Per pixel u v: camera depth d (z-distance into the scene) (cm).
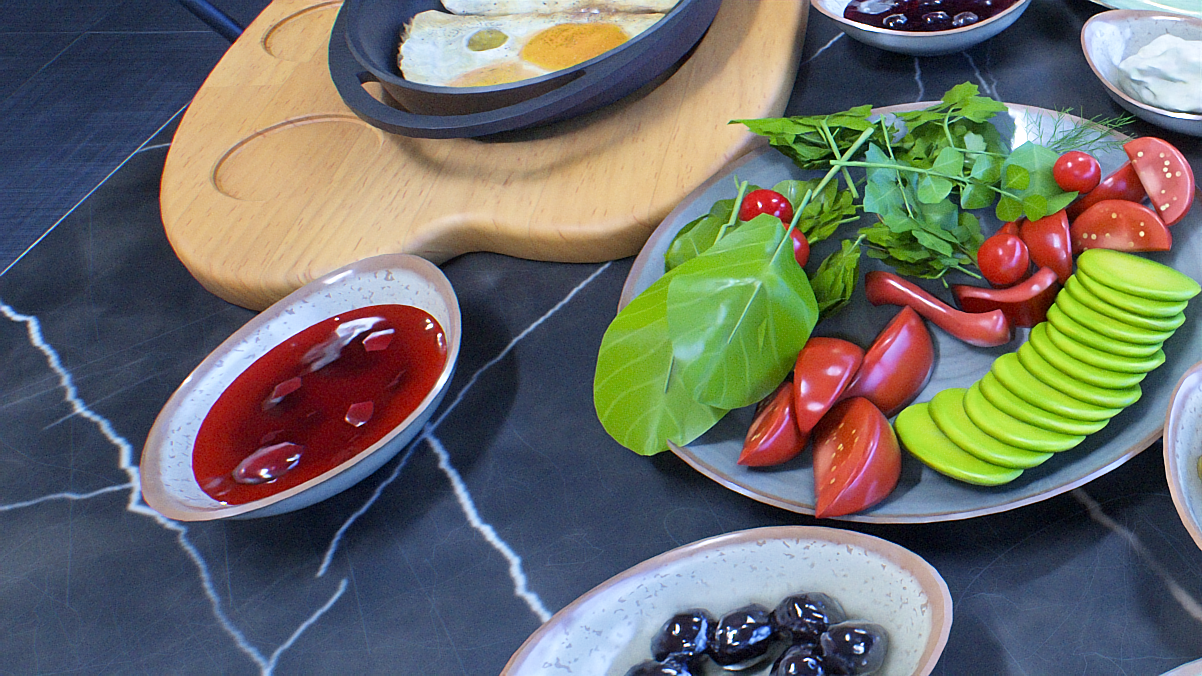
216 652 34.0
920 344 41.3
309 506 37.9
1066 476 36.8
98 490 38.1
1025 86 57.4
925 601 32.5
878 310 44.4
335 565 36.3
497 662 34.0
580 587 35.9
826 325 43.7
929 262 42.4
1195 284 43.1
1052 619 35.5
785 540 34.2
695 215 46.0
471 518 37.7
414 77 51.5
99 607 35.0
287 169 48.4
